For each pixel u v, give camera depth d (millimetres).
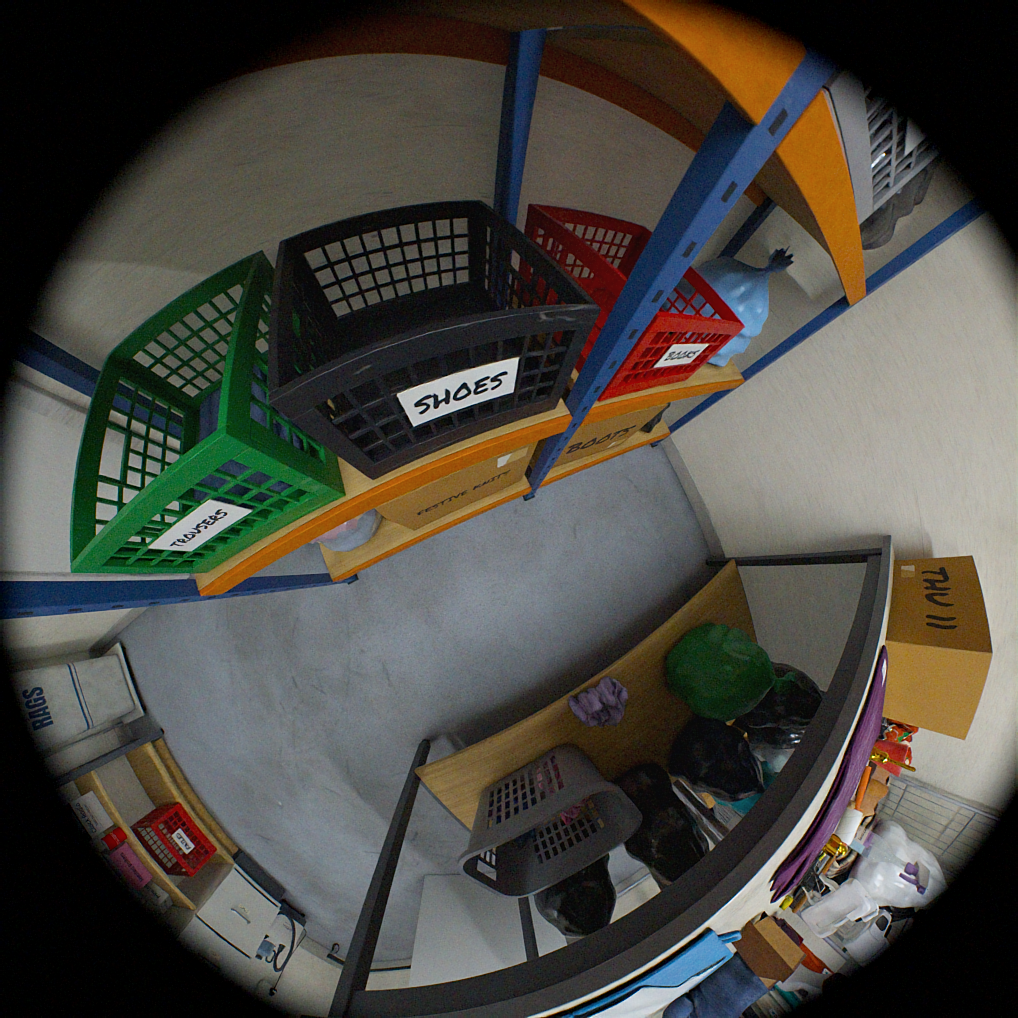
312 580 537
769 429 651
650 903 114
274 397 114
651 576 1063
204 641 532
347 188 124
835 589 567
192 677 469
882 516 365
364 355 136
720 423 834
